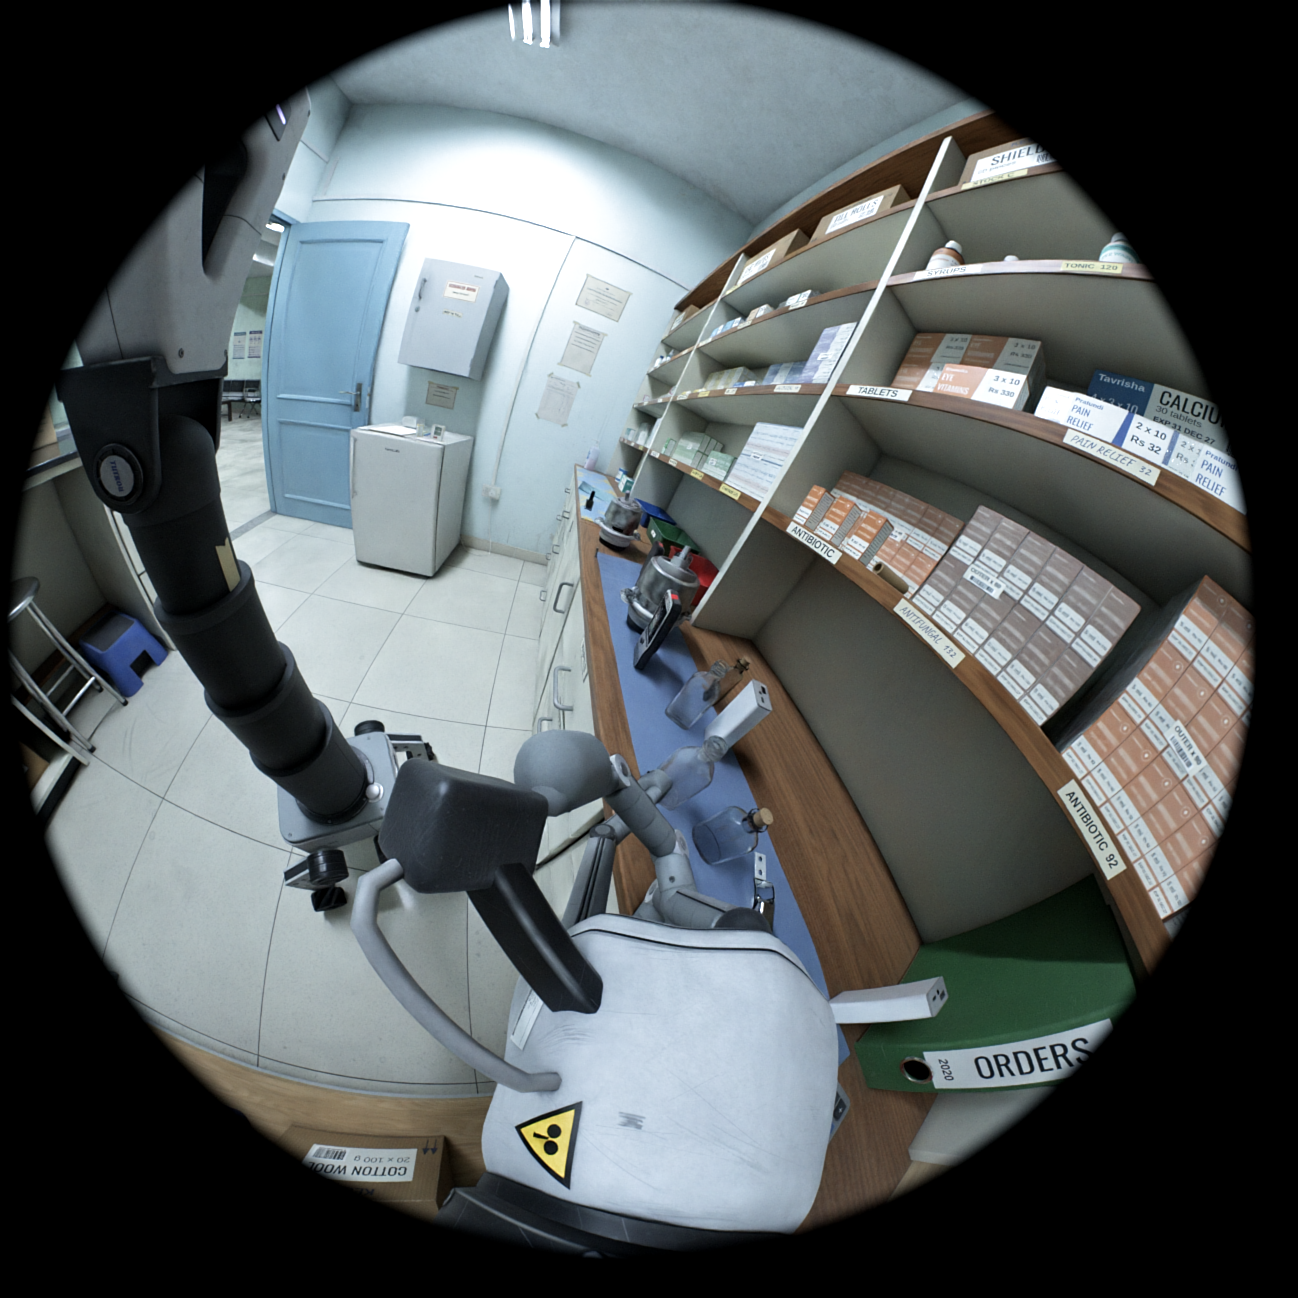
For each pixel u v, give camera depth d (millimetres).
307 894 353
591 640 423
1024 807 138
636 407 1585
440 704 1054
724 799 291
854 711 408
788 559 527
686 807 268
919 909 199
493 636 1480
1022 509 182
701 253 1010
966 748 232
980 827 180
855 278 333
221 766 386
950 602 196
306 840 299
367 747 506
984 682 145
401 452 1081
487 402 1454
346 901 395
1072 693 80
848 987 130
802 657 532
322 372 886
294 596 993
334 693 832
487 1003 378
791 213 330
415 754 714
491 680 1265
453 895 583
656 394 1593
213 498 100
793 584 575
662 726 346
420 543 1408
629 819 95
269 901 265
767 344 594
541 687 979
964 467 232
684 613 499
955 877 180
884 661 377
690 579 428
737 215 810
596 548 714
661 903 87
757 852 249
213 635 126
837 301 297
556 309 1172
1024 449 118
